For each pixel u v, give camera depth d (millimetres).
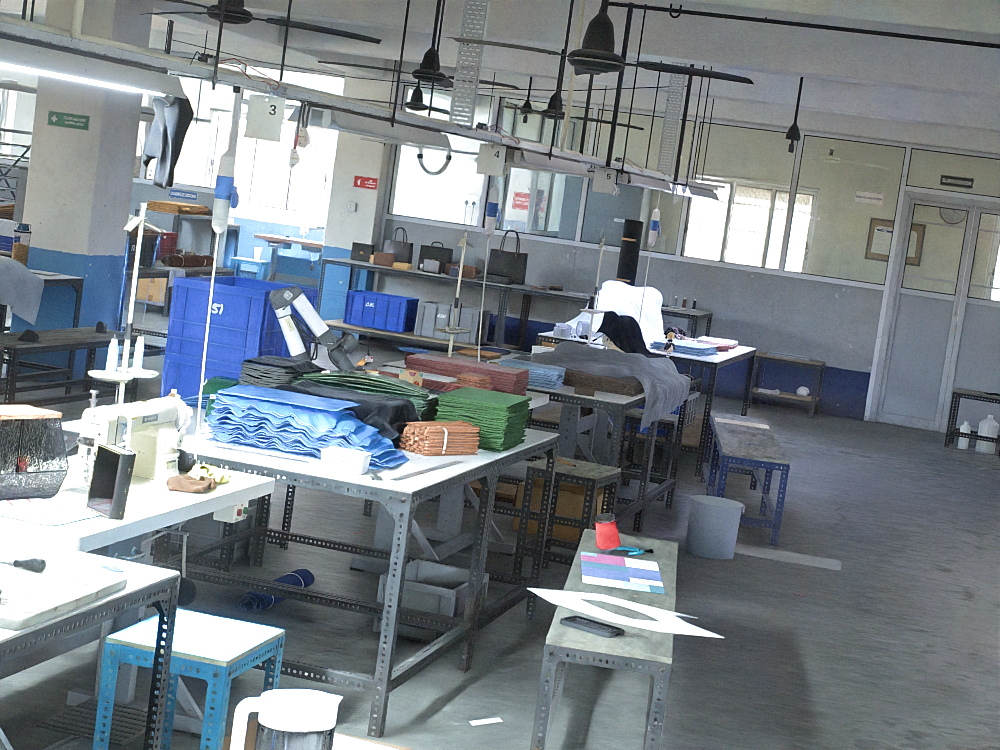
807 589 8925
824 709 6731
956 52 10887
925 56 10934
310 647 6611
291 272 22362
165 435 5227
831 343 17516
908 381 17379
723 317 17769
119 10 12199
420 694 6205
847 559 9898
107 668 4413
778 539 10229
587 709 6302
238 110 18938
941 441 16560
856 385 17479
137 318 17689
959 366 17249
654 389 9502
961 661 7824
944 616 8728
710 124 16914
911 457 15007
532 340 18276
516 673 6643
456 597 6846
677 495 11310
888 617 8527
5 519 4428
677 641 7477
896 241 17300
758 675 7101
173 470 5281
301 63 18645
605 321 11434
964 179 17103
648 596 6021
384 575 6919
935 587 9437
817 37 11091
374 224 18435
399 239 18573
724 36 11235
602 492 9451
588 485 8099
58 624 3612
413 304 17947
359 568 7960
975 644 8200
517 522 9377
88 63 4497
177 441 5256
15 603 3593
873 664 7547
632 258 17415
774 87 14293
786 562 9564
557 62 14726
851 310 17450
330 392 6559
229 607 7027
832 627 8145
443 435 6399
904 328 17359
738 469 11981
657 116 17841
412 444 6390
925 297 17292
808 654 7566
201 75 5137
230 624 4682
